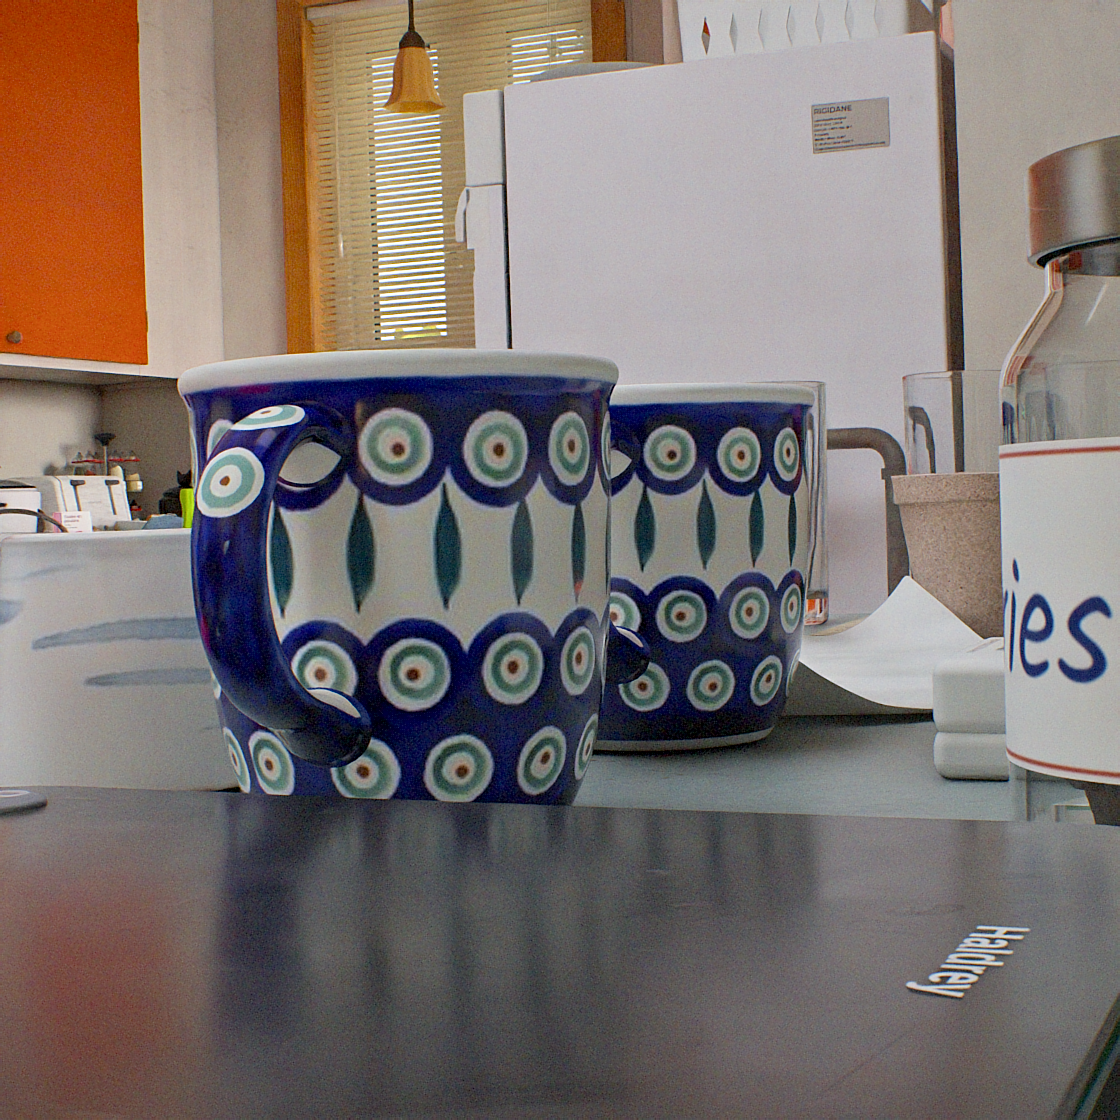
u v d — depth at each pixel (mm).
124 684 434
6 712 443
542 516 347
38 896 225
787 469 486
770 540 482
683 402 468
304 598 340
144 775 433
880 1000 166
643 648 473
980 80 1696
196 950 194
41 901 222
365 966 185
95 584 437
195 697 440
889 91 2043
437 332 4676
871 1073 145
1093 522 292
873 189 2055
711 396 469
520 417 343
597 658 366
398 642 338
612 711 481
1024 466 308
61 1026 166
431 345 4674
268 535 342
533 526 346
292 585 341
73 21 4310
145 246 4588
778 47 2166
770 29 2167
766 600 482
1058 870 220
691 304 2148
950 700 423
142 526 4396
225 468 312
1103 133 1653
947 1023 158
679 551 471
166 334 4663
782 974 177
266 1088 146
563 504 351
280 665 314
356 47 4737
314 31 4780
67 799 305
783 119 2094
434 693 340
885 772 442
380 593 337
